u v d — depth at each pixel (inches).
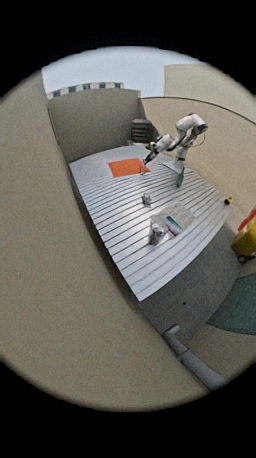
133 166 40.69
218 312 31.20
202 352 14.05
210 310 35.24
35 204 4.48
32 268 2.46
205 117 44.79
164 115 79.79
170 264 20.47
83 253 11.11
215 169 78.39
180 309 38.82
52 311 2.13
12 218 2.22
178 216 26.65
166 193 31.35
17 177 2.82
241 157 42.81
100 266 17.25
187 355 11.44
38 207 4.79
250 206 57.21
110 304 8.67
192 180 36.29
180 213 27.18
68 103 50.33
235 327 13.29
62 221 8.92
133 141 123.77
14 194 2.53
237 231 59.40
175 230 24.51
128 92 64.59
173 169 39.33
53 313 2.10
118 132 126.68
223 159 62.69
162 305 41.01
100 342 2.84
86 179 36.85
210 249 54.00
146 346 6.88
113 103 77.55
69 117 70.18
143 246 22.88
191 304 39.33
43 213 5.28
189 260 20.60
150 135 112.66
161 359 5.85
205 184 35.57
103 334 3.63
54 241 5.40
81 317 3.36
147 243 23.07
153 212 27.41
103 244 58.18
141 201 29.50
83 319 3.36
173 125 83.30
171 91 61.19
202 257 51.94
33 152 5.17
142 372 2.08
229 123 29.08
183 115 61.99
